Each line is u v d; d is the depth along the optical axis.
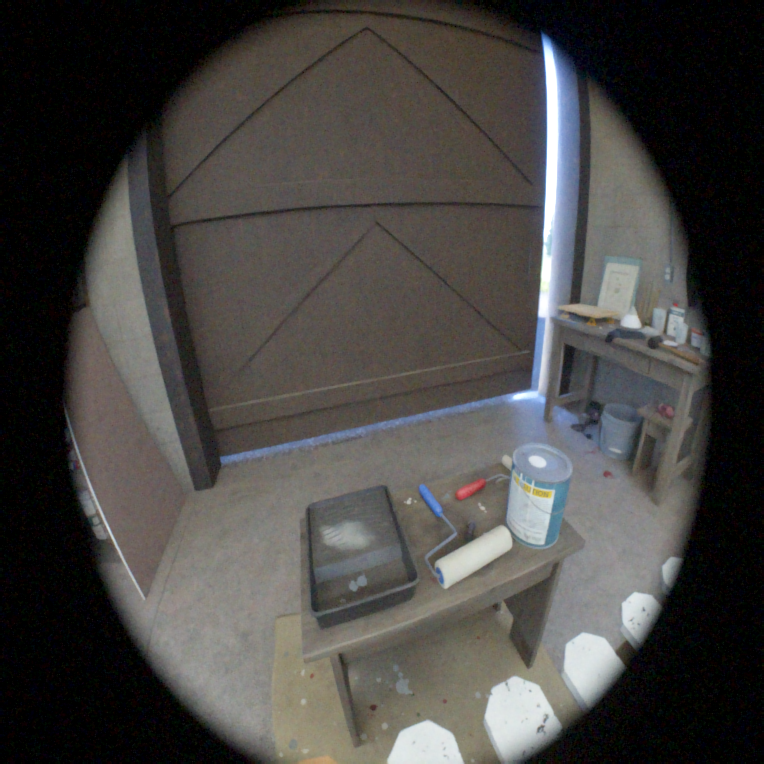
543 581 0.884
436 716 0.904
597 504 1.651
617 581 1.222
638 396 2.133
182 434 1.854
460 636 1.134
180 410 1.809
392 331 2.411
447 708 0.922
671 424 1.520
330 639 0.633
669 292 1.770
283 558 1.514
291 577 1.416
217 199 1.768
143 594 1.257
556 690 0.907
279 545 1.588
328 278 2.152
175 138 1.605
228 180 1.784
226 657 1.079
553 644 1.054
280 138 1.799
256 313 2.079
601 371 2.463
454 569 0.709
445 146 2.102
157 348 1.665
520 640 1.033
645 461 1.837
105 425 1.377
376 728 0.884
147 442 1.707
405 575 0.762
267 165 1.826
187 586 1.355
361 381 2.440
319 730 0.878
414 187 2.097
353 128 1.903
